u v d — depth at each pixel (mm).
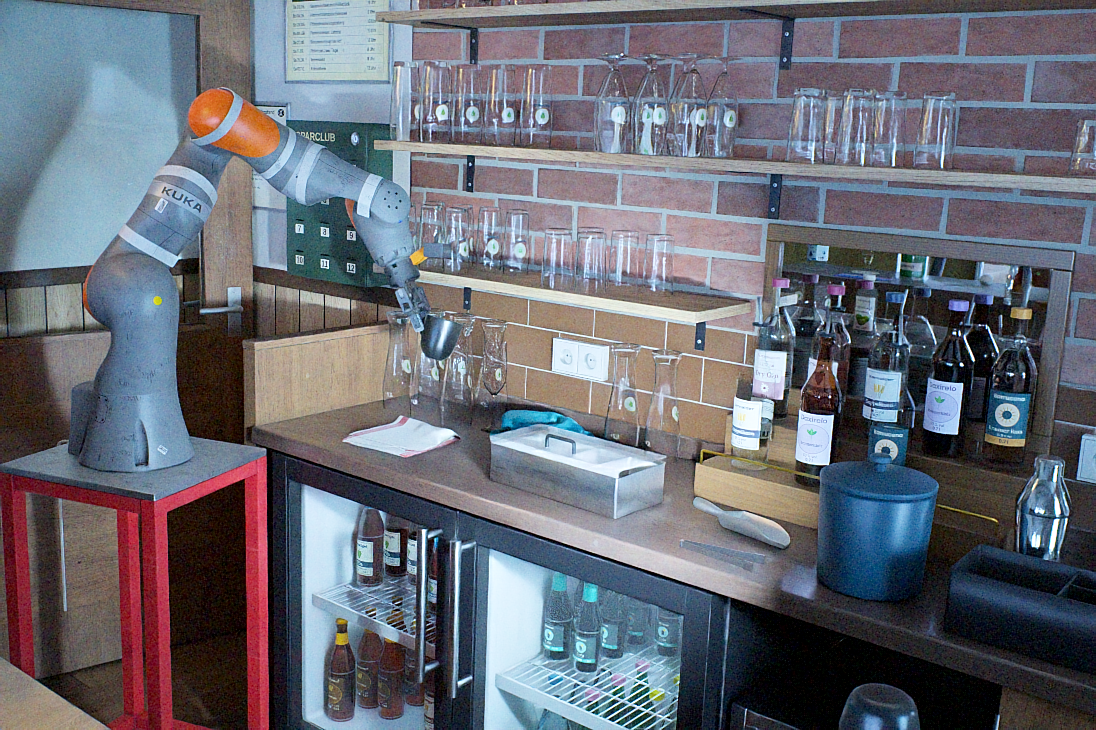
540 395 2850
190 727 2829
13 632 2496
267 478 2768
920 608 1804
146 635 2352
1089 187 1786
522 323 2857
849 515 1811
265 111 3379
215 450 2592
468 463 2482
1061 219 2027
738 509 2247
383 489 2465
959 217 2140
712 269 2490
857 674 2188
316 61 3208
